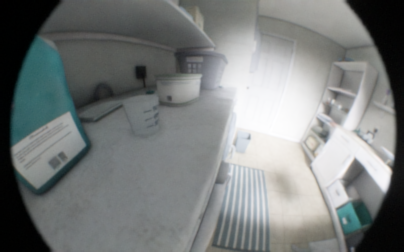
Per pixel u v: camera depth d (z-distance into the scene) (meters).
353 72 0.538
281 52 1.249
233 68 0.973
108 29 0.285
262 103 1.861
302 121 1.669
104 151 0.120
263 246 0.487
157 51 0.799
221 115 0.269
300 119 1.672
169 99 0.299
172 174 0.109
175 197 0.086
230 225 0.691
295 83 1.410
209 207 0.235
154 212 0.070
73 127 0.081
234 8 0.609
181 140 0.165
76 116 0.088
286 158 1.460
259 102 1.875
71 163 0.076
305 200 0.781
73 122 0.081
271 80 1.581
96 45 0.311
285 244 0.449
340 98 0.932
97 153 0.114
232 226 0.681
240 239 0.573
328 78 1.031
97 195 0.066
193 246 0.172
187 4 0.684
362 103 0.441
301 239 0.432
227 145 0.750
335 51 0.703
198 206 0.081
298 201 0.795
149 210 0.070
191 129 0.196
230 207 0.845
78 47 0.222
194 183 0.101
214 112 0.284
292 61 1.237
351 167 0.490
